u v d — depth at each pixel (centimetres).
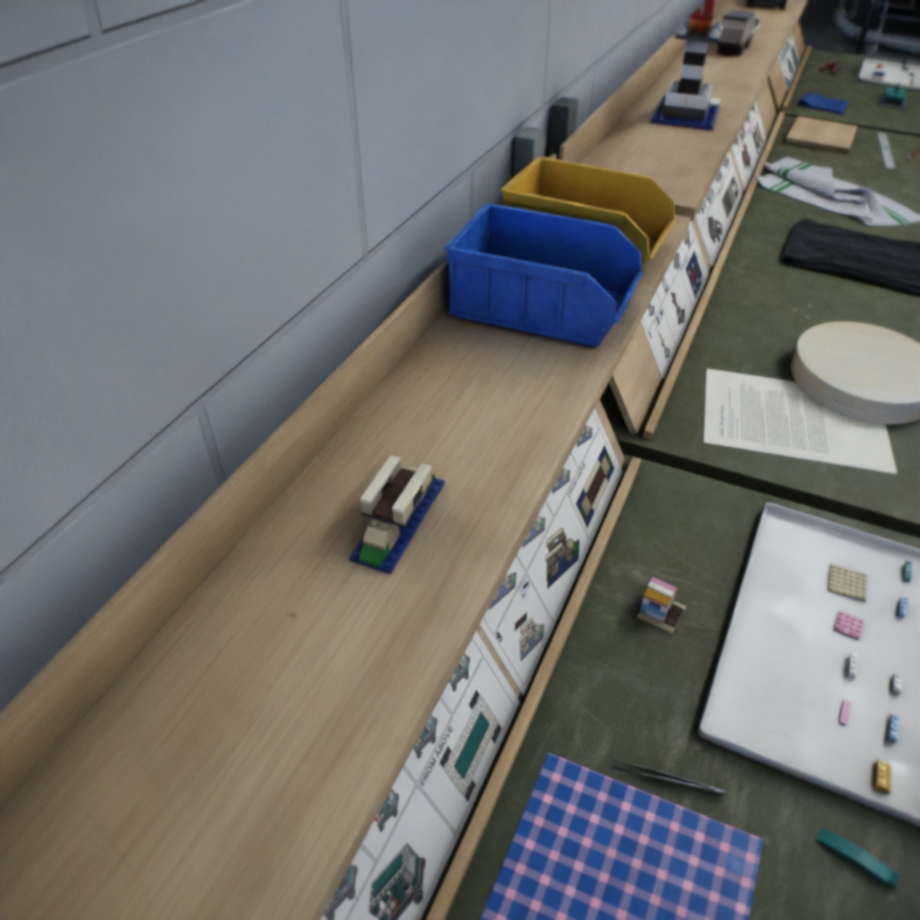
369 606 49.9
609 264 76.9
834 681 89.8
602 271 77.6
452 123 74.4
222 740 42.9
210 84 43.9
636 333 128.0
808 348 134.8
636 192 85.0
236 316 52.4
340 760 42.1
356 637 48.1
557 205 79.1
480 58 75.9
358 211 63.1
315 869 37.7
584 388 67.3
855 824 77.5
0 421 37.5
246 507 53.9
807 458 119.8
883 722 85.7
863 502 112.5
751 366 138.5
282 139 51.4
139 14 38.0
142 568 45.9
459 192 80.5
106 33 36.6
